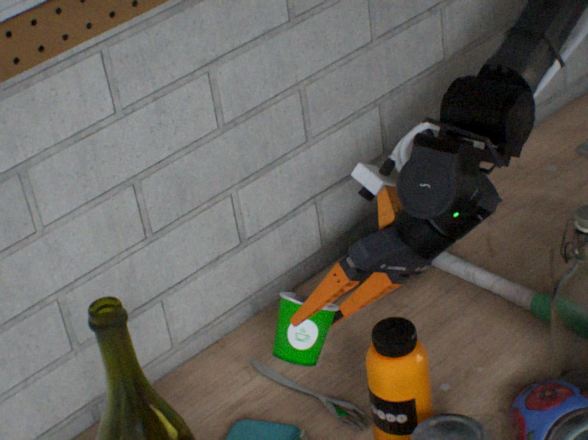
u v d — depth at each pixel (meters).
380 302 1.446
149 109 1.243
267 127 1.364
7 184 1.161
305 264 1.492
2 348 1.228
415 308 1.430
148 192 1.282
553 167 1.620
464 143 1.201
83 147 1.205
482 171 1.183
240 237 1.399
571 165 1.618
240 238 1.399
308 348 1.272
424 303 1.435
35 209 1.194
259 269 1.440
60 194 1.207
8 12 0.952
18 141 1.152
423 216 1.128
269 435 1.246
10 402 1.261
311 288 1.482
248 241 1.410
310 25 1.351
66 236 1.231
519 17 1.230
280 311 1.283
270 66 1.333
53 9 1.096
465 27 1.531
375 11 1.412
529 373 1.323
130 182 1.261
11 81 1.124
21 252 1.201
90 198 1.234
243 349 1.410
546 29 1.209
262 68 1.326
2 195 1.162
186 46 1.245
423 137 1.134
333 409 1.303
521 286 1.385
